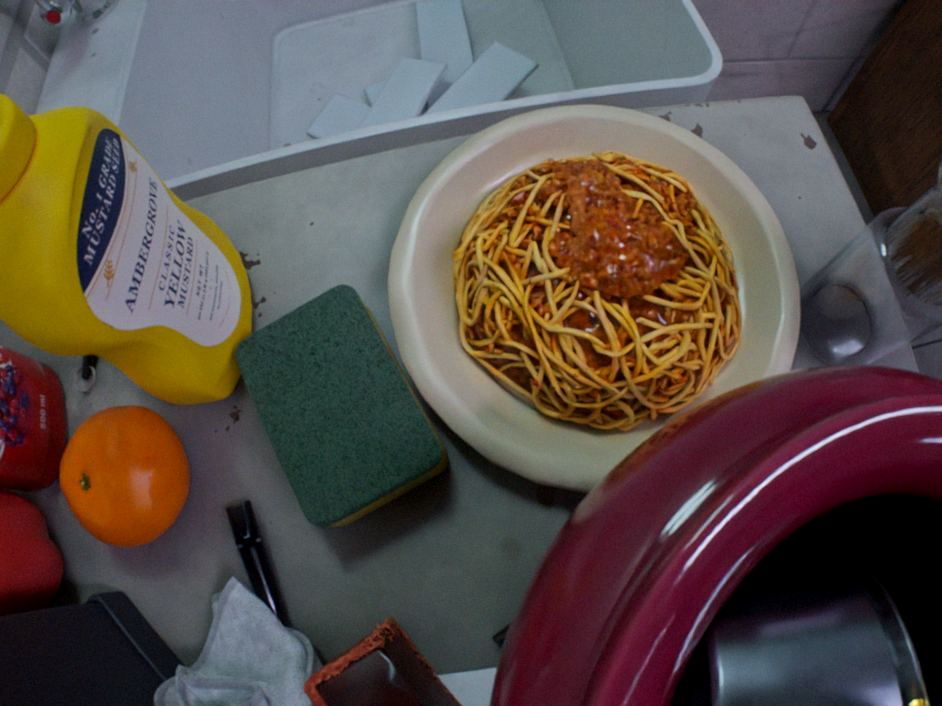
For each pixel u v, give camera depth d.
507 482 0.253
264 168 0.378
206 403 0.278
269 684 0.208
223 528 0.258
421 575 0.244
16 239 0.141
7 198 0.136
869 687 0.092
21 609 0.210
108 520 0.220
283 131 0.760
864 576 0.117
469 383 0.259
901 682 0.092
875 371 0.124
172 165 0.484
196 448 0.271
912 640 0.172
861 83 1.121
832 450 0.101
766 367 0.236
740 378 0.244
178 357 0.225
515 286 0.236
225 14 0.641
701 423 0.128
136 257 0.190
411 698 0.188
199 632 0.243
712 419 0.127
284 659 0.218
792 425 0.115
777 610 0.112
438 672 0.230
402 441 0.231
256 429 0.271
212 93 0.586
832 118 1.285
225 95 0.621
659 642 0.094
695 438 0.124
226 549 0.255
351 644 0.237
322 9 0.807
